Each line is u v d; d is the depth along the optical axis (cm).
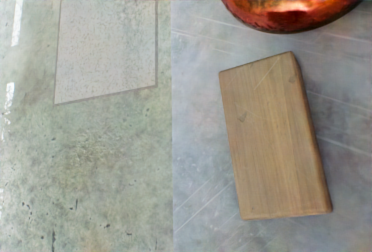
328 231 22.6
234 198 26.0
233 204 26.0
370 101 23.0
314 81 25.0
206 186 27.3
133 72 142.3
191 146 28.6
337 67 24.4
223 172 26.9
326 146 23.7
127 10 150.9
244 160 23.2
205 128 28.4
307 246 23.1
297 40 26.2
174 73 30.9
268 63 23.8
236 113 24.2
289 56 23.2
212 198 26.9
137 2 149.1
